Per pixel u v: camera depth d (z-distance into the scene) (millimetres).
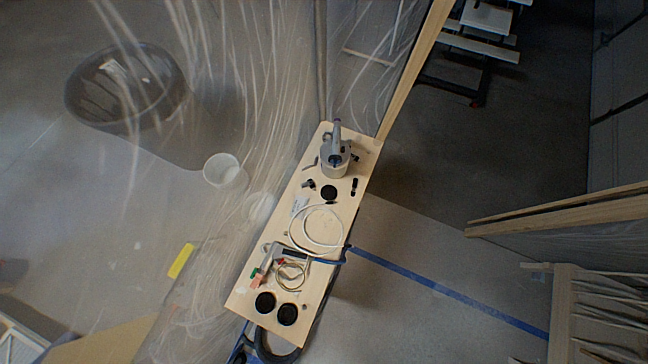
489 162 1657
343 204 754
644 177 1285
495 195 1568
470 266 1407
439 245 1452
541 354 1247
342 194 766
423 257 1428
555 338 1068
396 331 1289
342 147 617
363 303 1339
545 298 1343
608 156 1521
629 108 1516
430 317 1312
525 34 2113
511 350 1254
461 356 1246
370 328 1295
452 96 1869
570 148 1692
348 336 1282
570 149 1689
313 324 1303
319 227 728
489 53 1478
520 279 1380
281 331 628
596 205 764
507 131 1748
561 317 1079
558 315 1094
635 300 868
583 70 1955
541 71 1955
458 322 1302
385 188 1592
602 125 1650
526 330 1286
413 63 520
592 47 2040
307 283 670
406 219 1513
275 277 660
